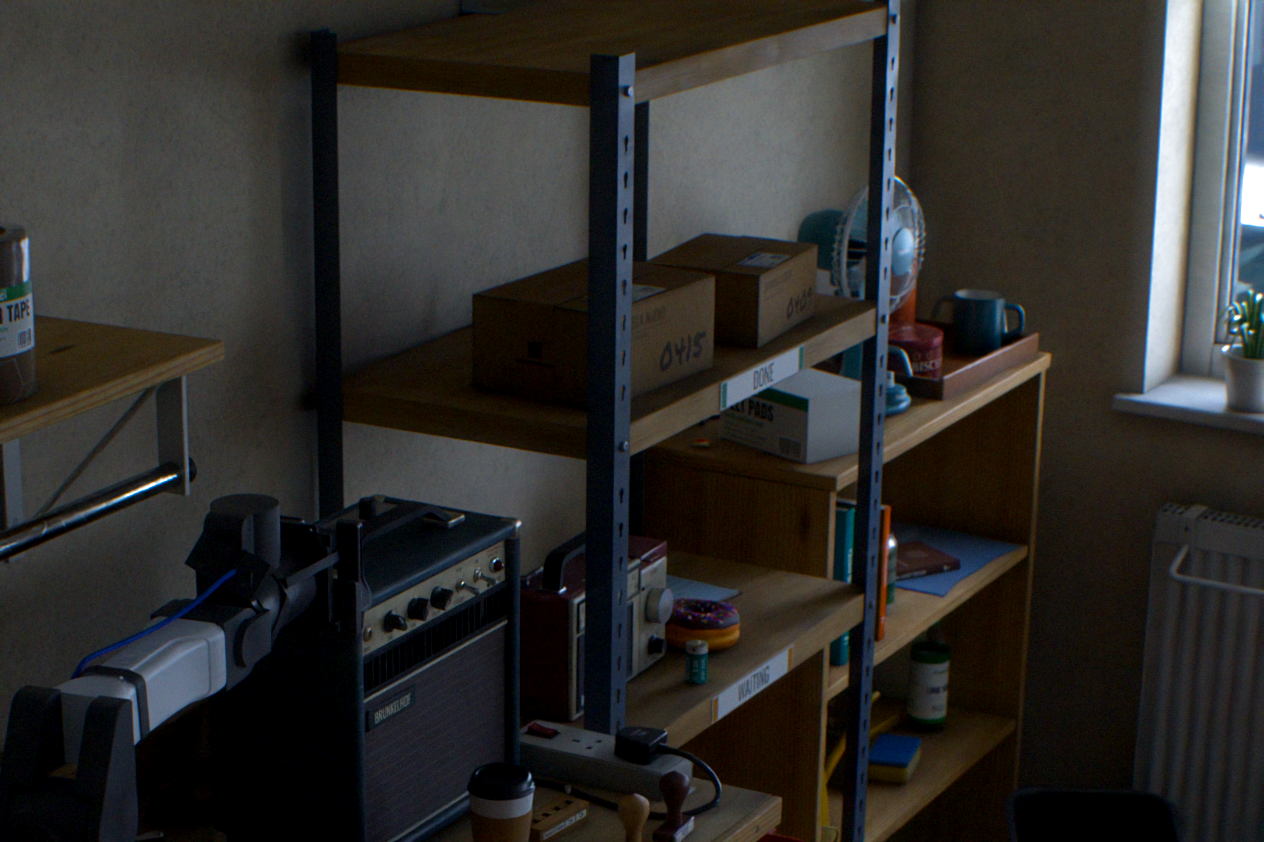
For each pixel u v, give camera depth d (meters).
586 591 3.141
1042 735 4.834
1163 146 4.382
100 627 3.016
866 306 3.594
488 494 3.654
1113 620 4.692
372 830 2.869
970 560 4.474
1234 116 4.478
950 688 4.716
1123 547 4.638
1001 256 4.570
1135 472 4.581
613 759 3.089
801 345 3.415
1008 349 4.323
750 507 3.895
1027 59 4.426
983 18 4.439
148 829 3.002
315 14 3.106
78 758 2.172
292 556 2.451
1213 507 4.531
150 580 3.075
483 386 3.207
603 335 3.017
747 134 4.072
